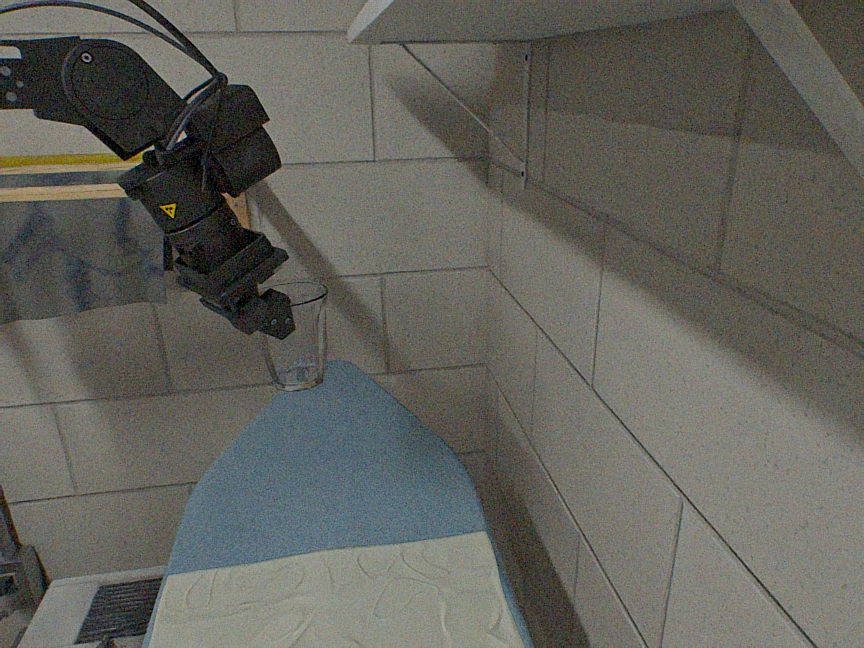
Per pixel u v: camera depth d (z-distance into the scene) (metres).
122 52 0.440
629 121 0.598
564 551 0.885
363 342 1.215
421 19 0.477
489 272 1.187
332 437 0.910
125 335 1.131
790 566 0.424
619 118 0.617
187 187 0.494
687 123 0.503
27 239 0.774
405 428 0.930
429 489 0.794
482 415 1.321
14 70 0.423
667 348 0.562
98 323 1.115
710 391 0.501
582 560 0.817
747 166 0.435
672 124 0.525
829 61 0.182
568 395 0.820
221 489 0.801
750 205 0.435
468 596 0.631
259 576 0.660
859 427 0.358
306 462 0.853
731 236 0.459
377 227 1.138
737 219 0.451
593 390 0.736
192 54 0.475
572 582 0.862
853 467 0.364
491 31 0.647
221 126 0.495
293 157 1.070
